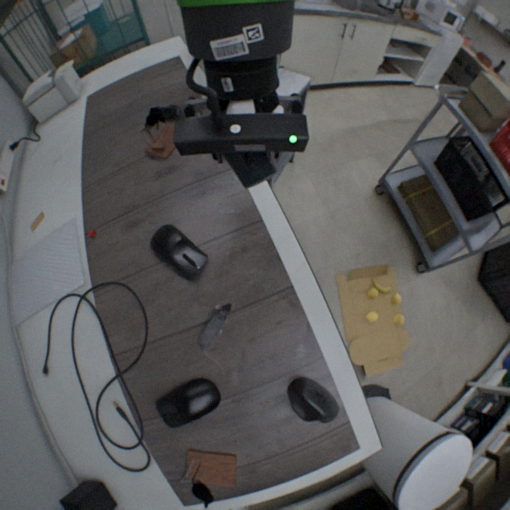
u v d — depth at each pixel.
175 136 0.186
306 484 0.304
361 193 1.403
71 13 0.484
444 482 0.370
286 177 1.428
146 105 0.530
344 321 1.200
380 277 1.258
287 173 1.436
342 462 0.315
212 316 0.389
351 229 1.338
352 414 0.341
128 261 0.414
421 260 1.184
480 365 1.080
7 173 0.418
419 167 1.289
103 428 0.329
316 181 1.422
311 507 0.808
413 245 1.312
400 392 1.083
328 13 0.911
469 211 0.802
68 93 0.523
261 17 0.110
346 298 1.232
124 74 0.594
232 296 0.397
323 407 0.297
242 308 0.392
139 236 0.427
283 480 0.308
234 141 0.190
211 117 0.169
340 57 1.319
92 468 0.298
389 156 1.493
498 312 1.172
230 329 0.383
